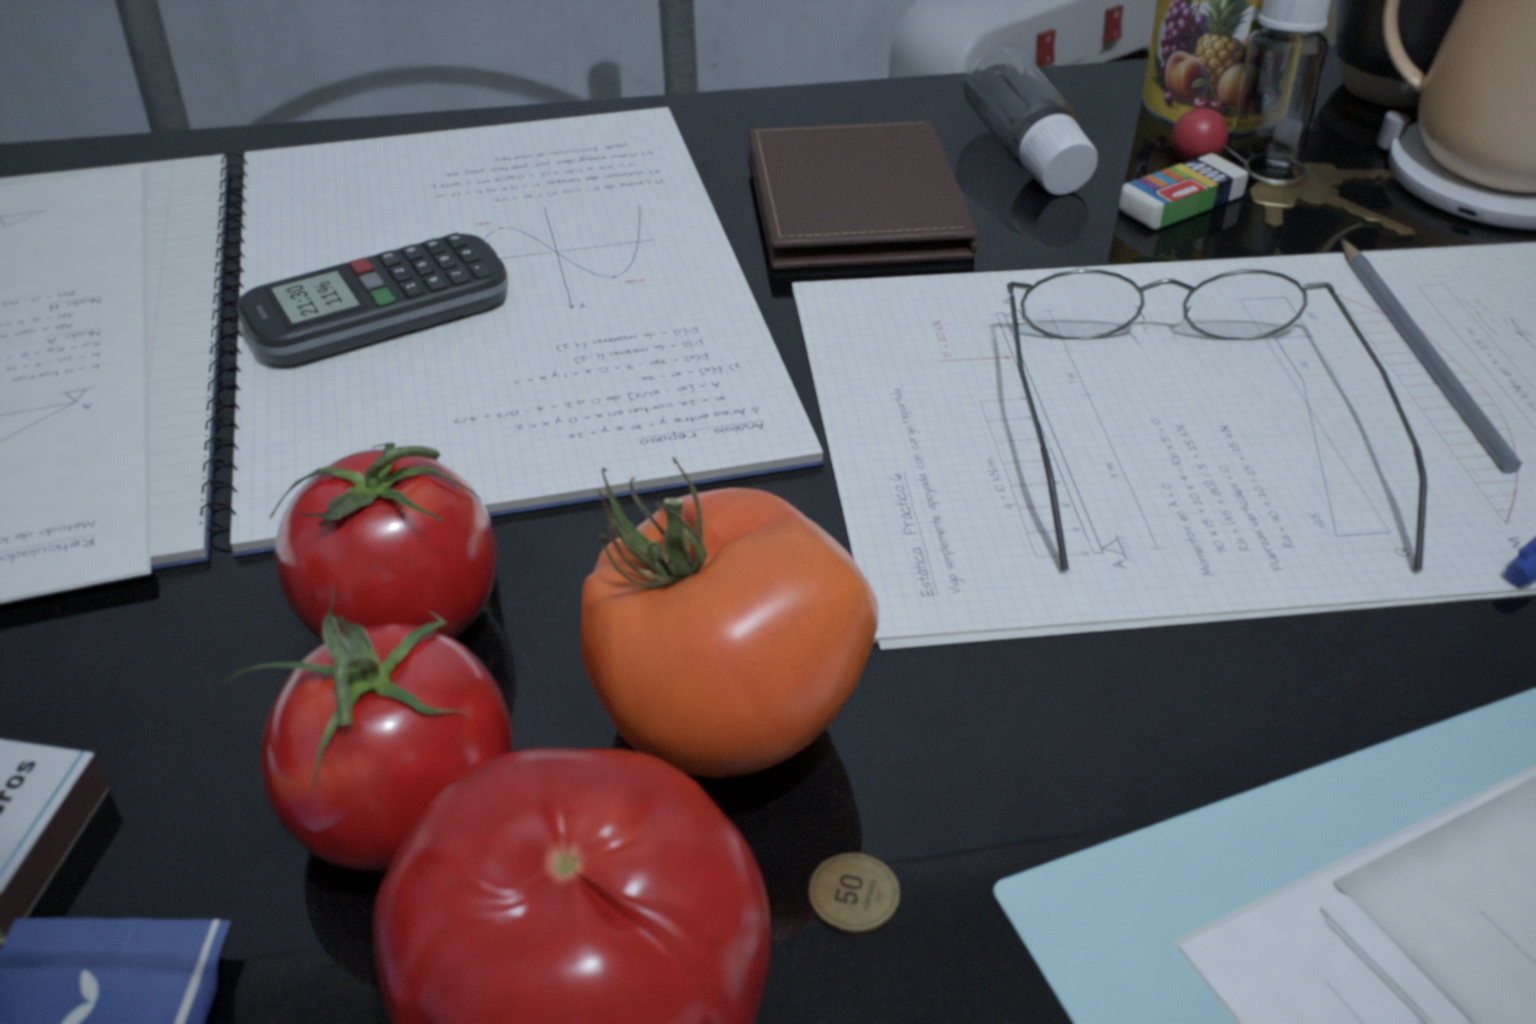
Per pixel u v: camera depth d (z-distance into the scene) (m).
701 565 0.408
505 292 0.616
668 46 1.124
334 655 0.390
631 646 0.393
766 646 0.385
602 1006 0.305
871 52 1.598
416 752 0.377
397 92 1.533
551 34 1.522
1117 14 1.362
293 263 0.645
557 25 1.517
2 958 0.380
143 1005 0.360
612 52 1.546
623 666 0.394
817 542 0.405
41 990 0.363
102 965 0.369
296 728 0.378
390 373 0.582
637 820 0.334
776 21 1.556
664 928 0.316
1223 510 0.527
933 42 1.290
